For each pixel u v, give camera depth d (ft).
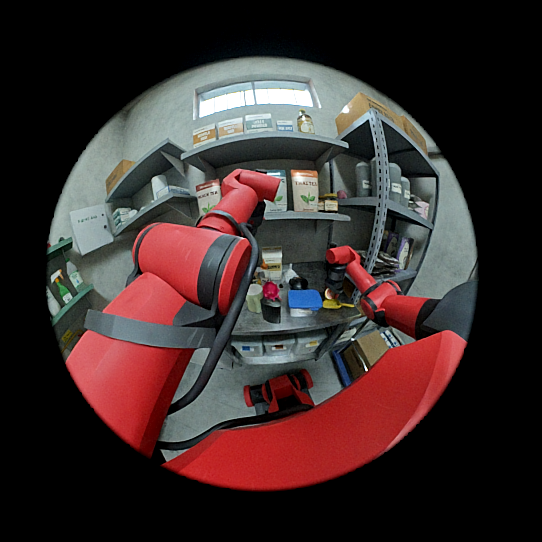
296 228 2.456
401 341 0.688
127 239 2.023
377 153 0.470
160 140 0.942
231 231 0.447
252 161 1.665
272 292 1.843
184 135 1.065
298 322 1.538
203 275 0.219
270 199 0.768
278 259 2.308
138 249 0.222
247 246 0.288
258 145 1.097
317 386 2.102
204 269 0.219
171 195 1.251
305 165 1.660
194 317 0.209
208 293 0.226
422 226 0.945
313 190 1.432
